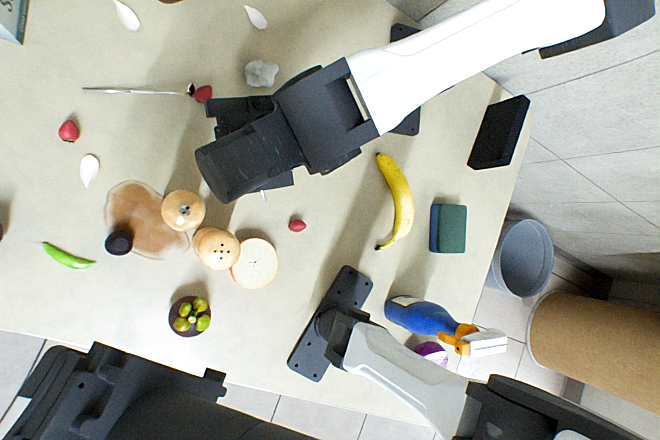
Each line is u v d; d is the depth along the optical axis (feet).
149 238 1.803
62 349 0.523
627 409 5.941
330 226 2.175
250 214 1.991
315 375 2.137
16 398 3.626
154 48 1.787
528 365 6.399
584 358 5.449
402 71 0.941
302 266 2.114
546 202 4.514
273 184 1.636
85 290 1.703
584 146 3.074
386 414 2.361
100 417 0.493
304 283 2.122
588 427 0.888
